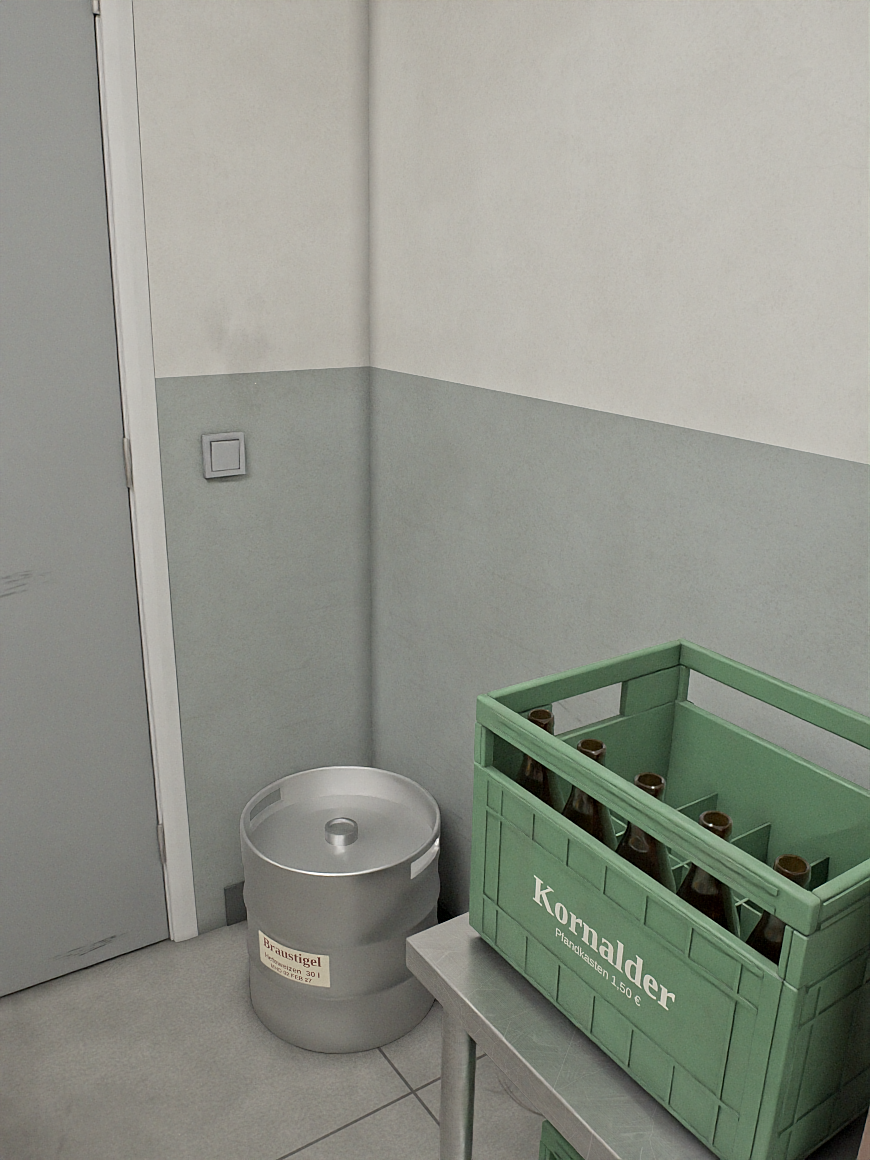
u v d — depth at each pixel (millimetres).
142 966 1982
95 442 1693
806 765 993
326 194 1791
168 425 1743
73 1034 1797
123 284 1634
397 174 1746
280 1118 1630
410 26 1638
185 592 1850
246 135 1678
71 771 1833
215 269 1713
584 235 1374
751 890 699
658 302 1279
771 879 683
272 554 1933
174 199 1640
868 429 1055
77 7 1488
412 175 1707
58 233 1566
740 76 1113
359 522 2028
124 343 1664
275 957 1747
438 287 1696
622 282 1328
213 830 2030
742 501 1217
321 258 1820
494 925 1005
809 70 1039
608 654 1478
